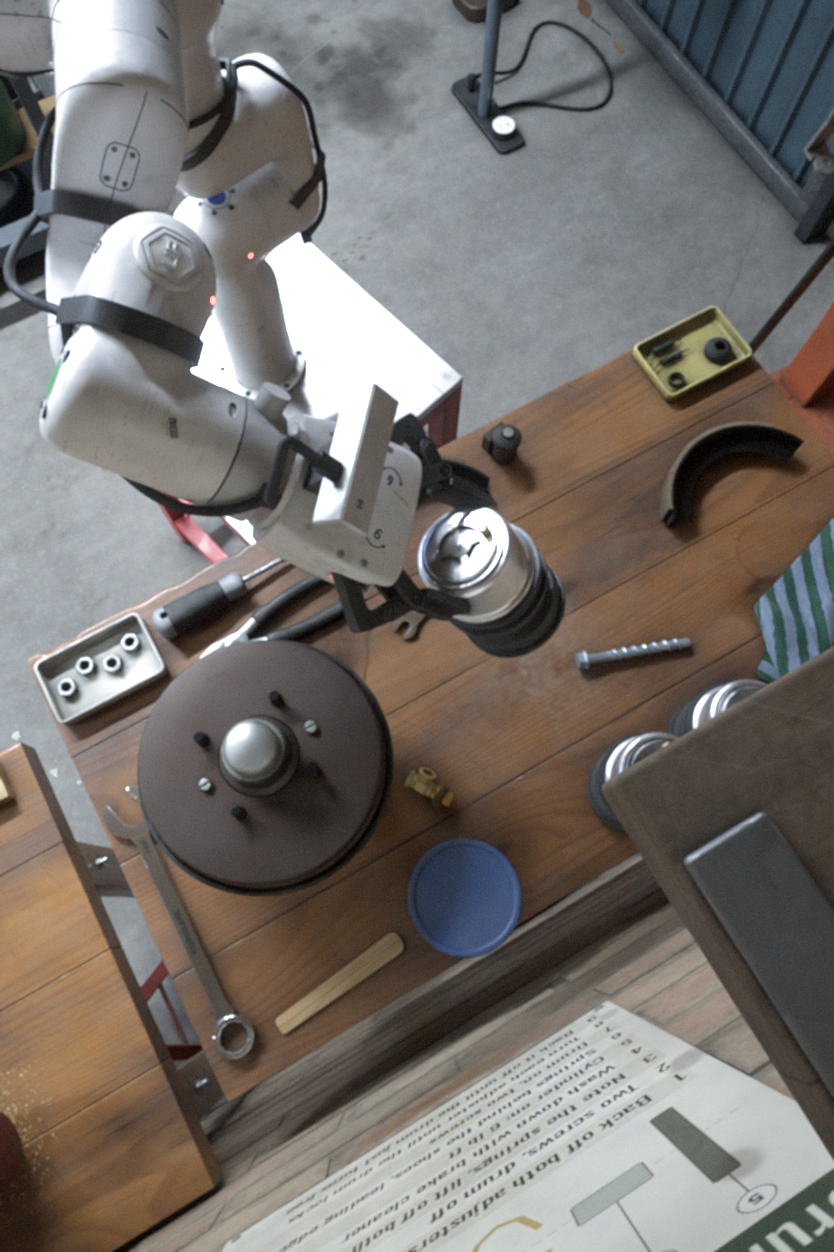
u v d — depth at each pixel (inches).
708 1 82.75
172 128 23.15
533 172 86.83
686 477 38.90
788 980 6.49
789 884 6.69
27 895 34.33
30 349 80.92
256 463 21.05
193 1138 31.80
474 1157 17.81
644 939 31.50
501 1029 30.83
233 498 21.38
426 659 37.15
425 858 32.19
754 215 85.14
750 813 6.97
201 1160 31.55
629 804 7.06
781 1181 10.40
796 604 37.62
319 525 20.41
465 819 35.14
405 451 24.13
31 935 33.88
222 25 92.89
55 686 36.74
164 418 19.89
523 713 36.43
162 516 75.78
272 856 29.13
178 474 20.65
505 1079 22.38
